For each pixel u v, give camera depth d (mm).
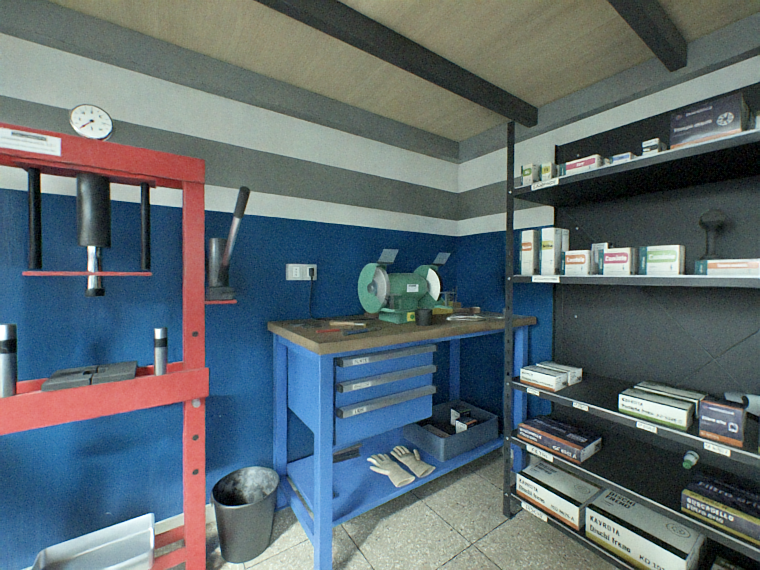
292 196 1637
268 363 1583
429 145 2063
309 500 1326
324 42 1270
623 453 1326
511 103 1623
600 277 1165
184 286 1190
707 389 1257
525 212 1895
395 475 1456
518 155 1930
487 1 1076
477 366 2185
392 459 1625
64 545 1053
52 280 1151
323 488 1118
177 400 1073
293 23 1175
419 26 1186
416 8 1106
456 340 2197
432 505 1554
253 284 1538
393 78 1500
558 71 1442
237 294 1498
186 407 1104
